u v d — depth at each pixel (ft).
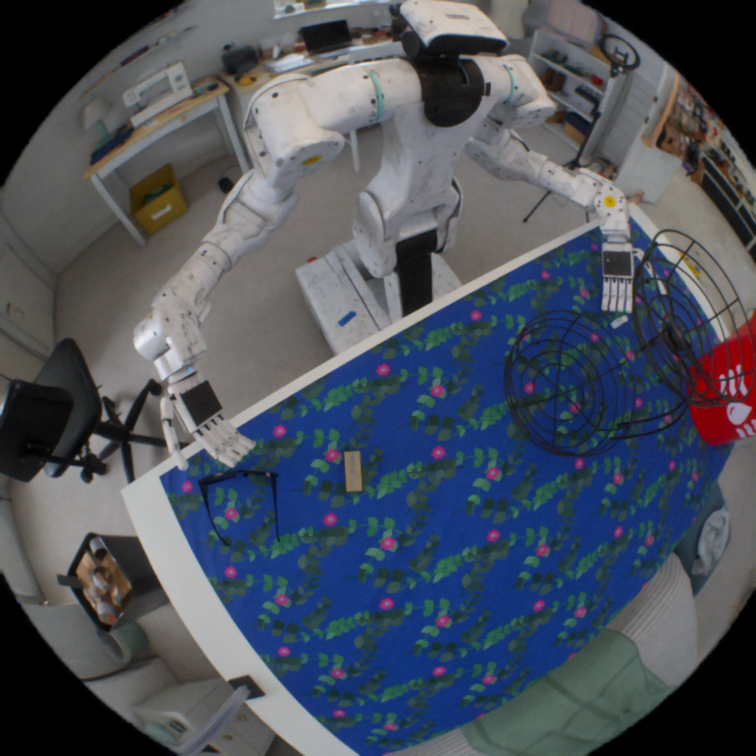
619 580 1.700
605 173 6.373
